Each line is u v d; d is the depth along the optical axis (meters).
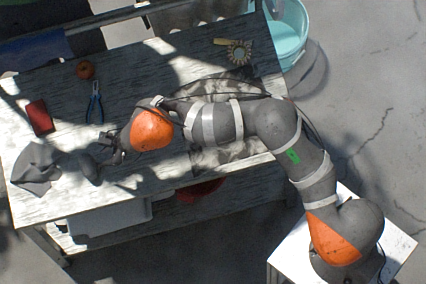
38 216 3.480
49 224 4.109
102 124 3.568
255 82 3.581
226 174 3.502
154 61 3.629
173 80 3.603
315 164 3.056
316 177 3.056
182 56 3.629
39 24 3.446
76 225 3.956
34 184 3.507
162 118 3.124
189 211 4.092
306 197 3.093
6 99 3.618
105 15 3.421
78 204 3.485
